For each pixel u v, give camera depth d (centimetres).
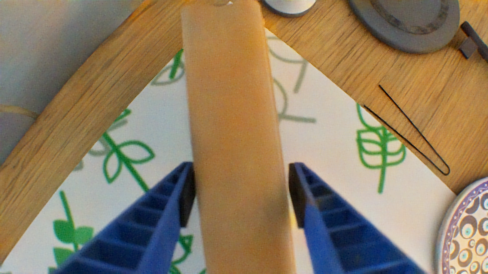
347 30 24.2
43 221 20.9
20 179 21.3
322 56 23.8
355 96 23.4
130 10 35.6
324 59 23.7
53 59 30.1
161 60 23.2
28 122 33.0
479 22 25.2
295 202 12.0
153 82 22.8
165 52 23.3
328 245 8.1
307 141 22.7
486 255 21.1
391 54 24.1
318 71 23.4
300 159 22.5
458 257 21.0
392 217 22.1
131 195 21.6
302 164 13.8
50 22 26.3
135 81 22.8
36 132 21.9
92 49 34.8
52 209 21.1
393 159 22.8
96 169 21.7
